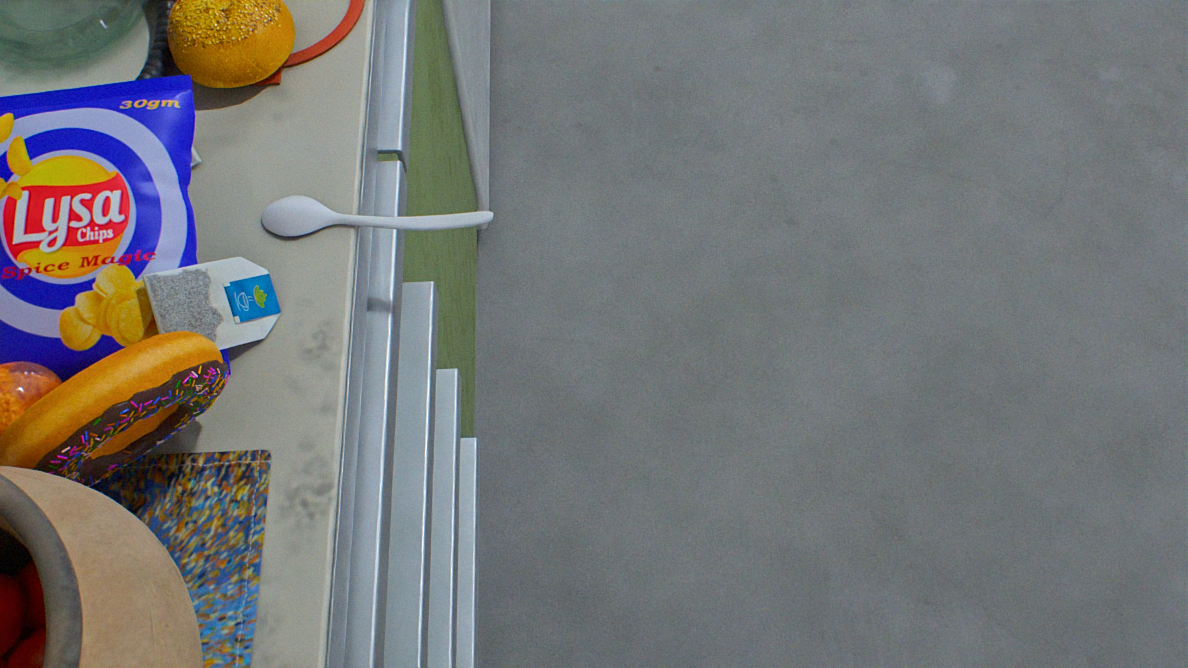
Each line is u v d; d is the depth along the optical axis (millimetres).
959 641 1354
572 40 1814
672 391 1517
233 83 609
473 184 1487
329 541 502
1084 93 1742
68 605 332
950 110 1732
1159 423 1481
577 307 1581
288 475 517
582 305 1582
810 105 1742
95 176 522
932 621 1365
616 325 1566
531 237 1638
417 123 963
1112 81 1752
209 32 599
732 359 1538
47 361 518
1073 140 1700
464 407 1264
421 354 762
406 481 719
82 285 516
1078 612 1367
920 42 1797
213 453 522
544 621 1375
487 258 1622
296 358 545
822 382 1519
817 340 1549
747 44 1803
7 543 447
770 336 1553
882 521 1426
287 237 578
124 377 432
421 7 1016
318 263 570
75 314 516
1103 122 1715
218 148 606
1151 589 1378
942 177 1673
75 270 516
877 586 1387
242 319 541
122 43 643
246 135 610
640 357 1542
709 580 1395
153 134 535
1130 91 1742
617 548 1416
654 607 1380
